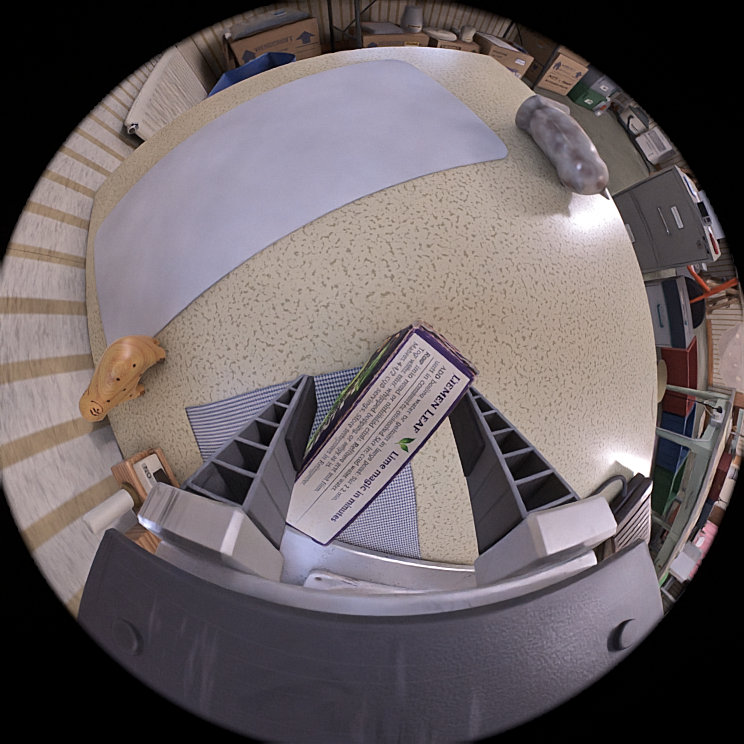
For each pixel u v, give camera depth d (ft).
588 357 0.483
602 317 0.470
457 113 0.395
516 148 0.412
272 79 0.363
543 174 0.422
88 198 0.379
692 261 0.897
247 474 0.166
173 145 0.388
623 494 0.505
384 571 0.511
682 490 3.765
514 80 0.350
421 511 0.520
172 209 0.420
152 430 0.493
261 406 0.484
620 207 1.797
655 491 3.164
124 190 0.398
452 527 0.528
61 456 0.286
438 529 0.528
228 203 0.427
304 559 0.505
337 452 0.248
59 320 0.349
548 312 0.469
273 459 0.192
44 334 0.280
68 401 0.367
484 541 0.180
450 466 0.507
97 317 0.451
